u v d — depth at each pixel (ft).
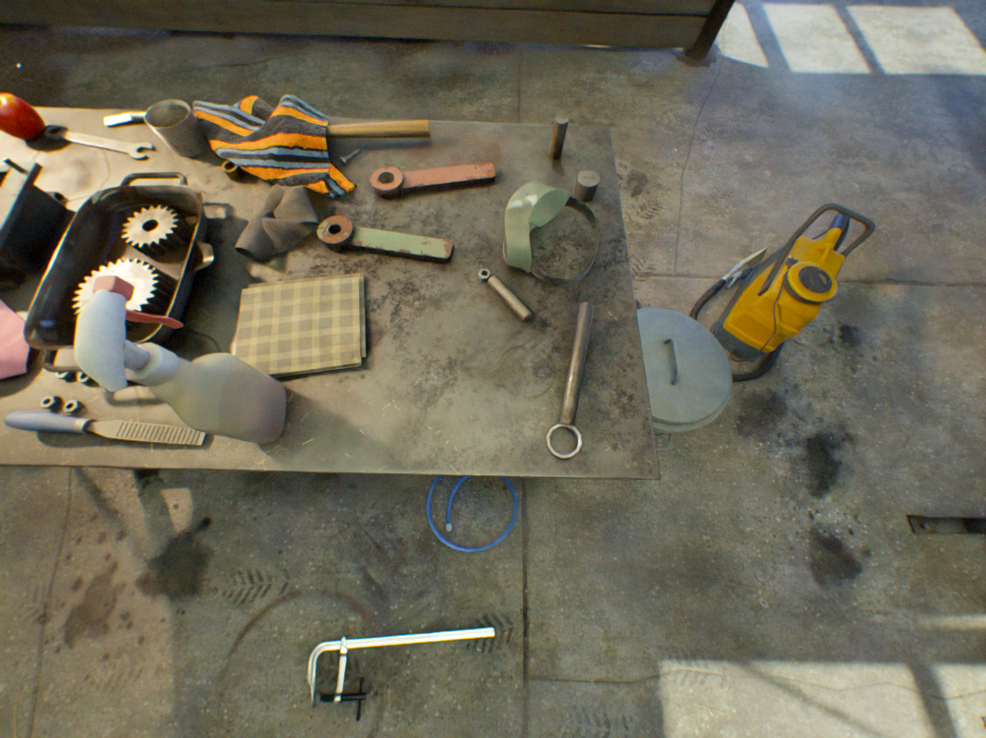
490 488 4.125
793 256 4.041
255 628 3.594
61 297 1.665
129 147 2.121
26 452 1.495
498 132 2.258
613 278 1.872
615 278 1.872
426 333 1.733
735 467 4.267
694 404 2.881
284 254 1.886
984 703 3.491
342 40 7.179
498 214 2.014
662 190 5.871
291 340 1.658
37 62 6.732
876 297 5.190
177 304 1.652
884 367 4.785
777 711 3.436
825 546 3.971
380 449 1.528
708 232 5.568
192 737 3.283
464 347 1.710
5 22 6.883
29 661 3.461
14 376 1.613
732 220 5.667
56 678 3.418
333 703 3.392
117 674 3.438
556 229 1.983
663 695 3.464
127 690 3.396
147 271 1.719
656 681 3.502
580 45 7.278
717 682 3.509
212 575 3.754
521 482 4.167
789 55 7.296
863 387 4.674
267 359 1.625
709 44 6.912
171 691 3.400
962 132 6.541
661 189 5.878
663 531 3.996
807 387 4.659
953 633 3.698
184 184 1.865
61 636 3.538
